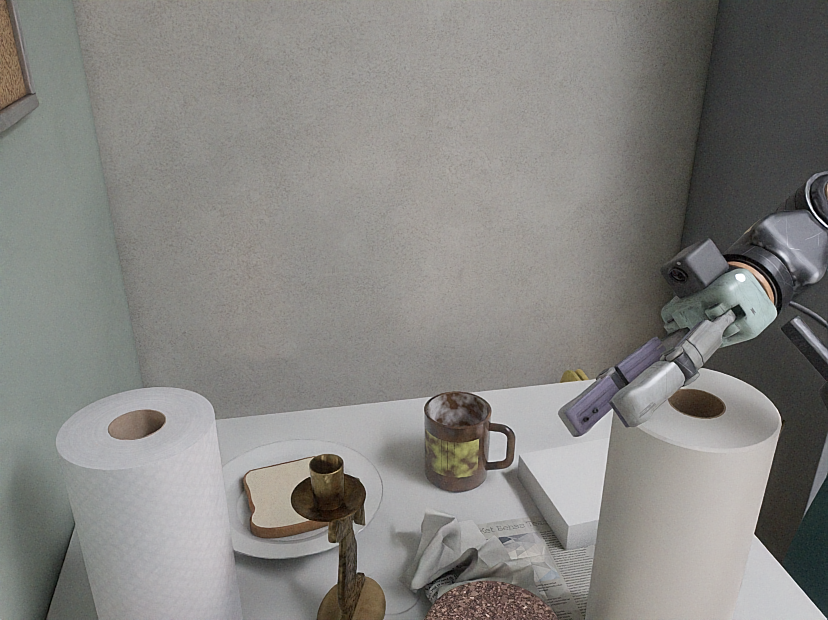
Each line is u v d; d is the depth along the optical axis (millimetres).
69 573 769
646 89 1258
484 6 1151
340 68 1149
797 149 1060
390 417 1028
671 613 561
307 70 1141
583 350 1461
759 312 387
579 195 1318
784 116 1081
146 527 577
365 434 992
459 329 1387
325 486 585
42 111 862
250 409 1375
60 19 972
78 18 1052
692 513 519
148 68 1097
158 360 1299
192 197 1190
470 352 1413
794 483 1128
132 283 1231
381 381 1403
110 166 1146
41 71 871
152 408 632
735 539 533
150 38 1081
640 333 1470
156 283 1239
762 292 391
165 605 611
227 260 1246
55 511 788
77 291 946
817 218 433
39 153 839
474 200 1284
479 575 710
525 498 874
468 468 868
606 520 583
